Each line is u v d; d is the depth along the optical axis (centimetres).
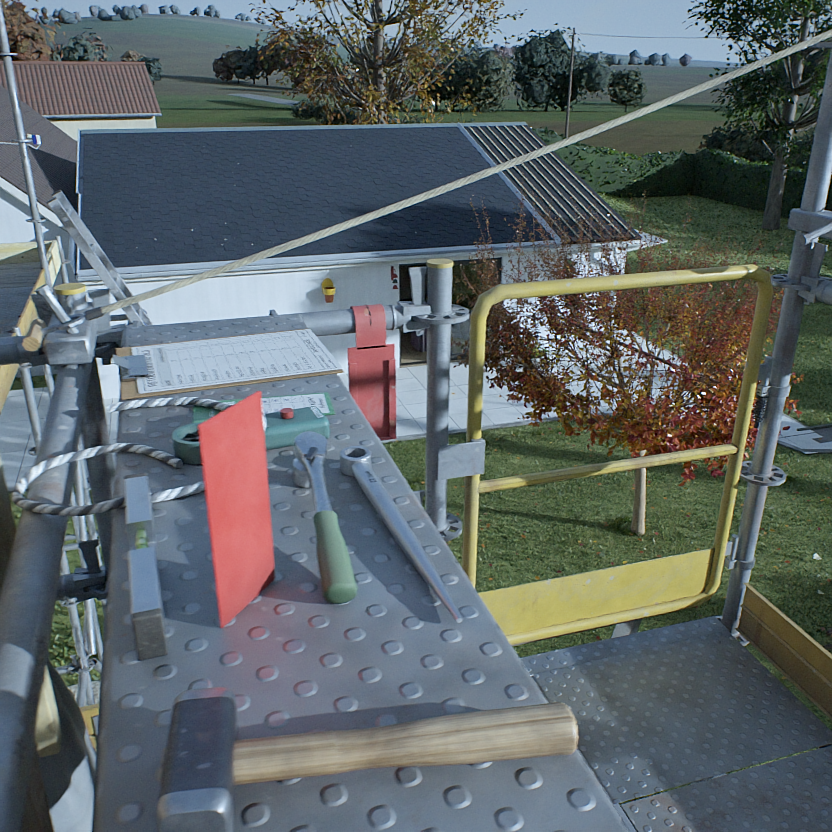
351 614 68.7
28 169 518.4
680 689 201.1
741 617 221.1
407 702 59.3
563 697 198.4
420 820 50.1
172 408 109.3
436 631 66.6
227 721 52.2
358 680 61.3
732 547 214.0
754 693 200.0
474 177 138.0
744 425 197.4
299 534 80.3
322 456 85.4
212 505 62.6
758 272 181.1
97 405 147.5
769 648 211.6
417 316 159.5
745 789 173.7
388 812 50.6
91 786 146.4
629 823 165.7
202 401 108.8
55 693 137.3
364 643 65.2
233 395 113.6
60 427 106.2
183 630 66.7
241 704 59.0
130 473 92.0
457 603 70.1
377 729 53.2
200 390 115.3
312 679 61.4
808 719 192.1
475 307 164.9
